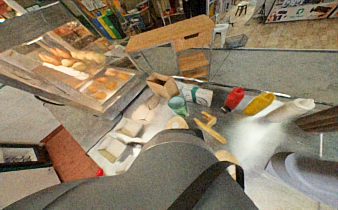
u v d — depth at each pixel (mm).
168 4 4505
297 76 1457
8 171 1232
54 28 314
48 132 1868
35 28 287
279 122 404
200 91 450
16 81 297
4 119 1427
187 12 2754
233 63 1938
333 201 228
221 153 332
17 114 1501
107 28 4507
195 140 81
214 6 2575
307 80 1386
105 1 3821
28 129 1651
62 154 1649
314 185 239
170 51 2841
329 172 201
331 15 1969
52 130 1903
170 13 3148
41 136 1813
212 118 406
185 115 493
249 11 3134
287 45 1872
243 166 356
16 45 275
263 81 1545
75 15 4751
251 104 386
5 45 262
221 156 327
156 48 3183
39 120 1711
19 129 1574
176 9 3136
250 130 417
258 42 2130
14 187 1049
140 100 682
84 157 1519
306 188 248
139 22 3940
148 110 613
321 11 1993
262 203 297
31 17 276
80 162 1486
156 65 2579
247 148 383
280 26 2277
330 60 1480
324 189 222
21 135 1616
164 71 2336
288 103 327
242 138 407
